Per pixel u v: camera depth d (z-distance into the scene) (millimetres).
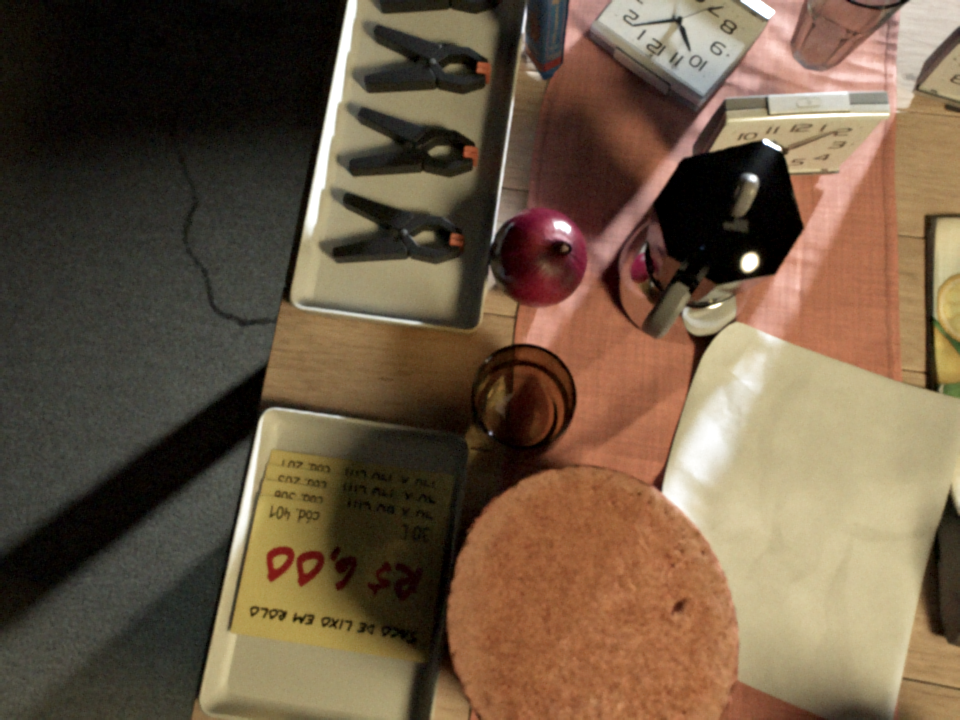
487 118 761
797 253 724
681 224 571
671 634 527
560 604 533
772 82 764
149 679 1346
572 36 782
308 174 754
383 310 716
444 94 768
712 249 565
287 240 1531
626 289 689
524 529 545
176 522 1406
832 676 638
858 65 768
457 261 726
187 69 1623
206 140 1585
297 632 642
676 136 753
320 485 675
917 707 635
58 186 1565
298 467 681
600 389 697
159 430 1446
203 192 1558
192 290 1509
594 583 536
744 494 668
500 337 712
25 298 1511
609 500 549
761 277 572
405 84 757
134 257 1527
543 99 767
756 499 667
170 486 1421
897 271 719
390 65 776
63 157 1580
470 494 679
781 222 569
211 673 632
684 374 698
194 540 1398
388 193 744
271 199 1552
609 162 749
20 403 1463
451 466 681
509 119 731
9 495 1423
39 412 1458
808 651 643
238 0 1660
